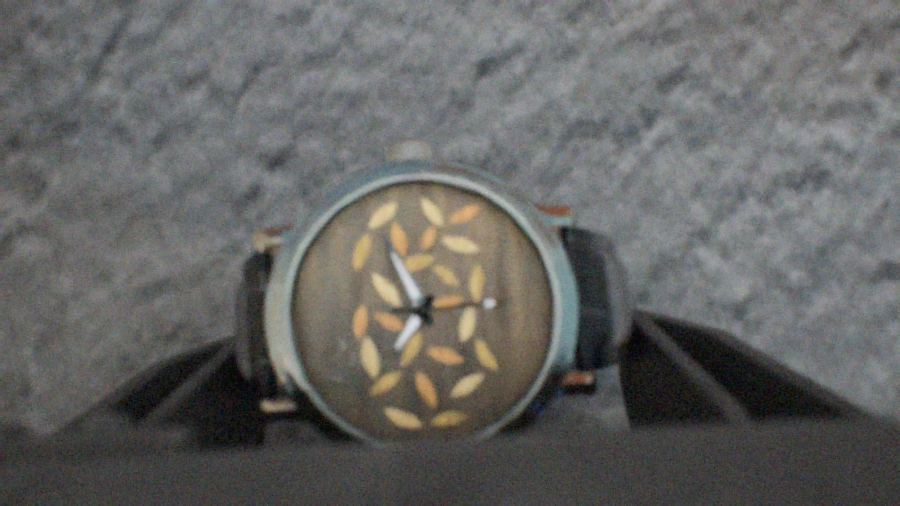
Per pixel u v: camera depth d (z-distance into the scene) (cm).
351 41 14.9
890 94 15.0
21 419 13.4
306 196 14.3
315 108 14.6
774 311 14.1
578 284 8.8
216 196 14.2
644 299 14.1
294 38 14.9
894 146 14.8
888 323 14.1
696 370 7.8
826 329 14.1
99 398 13.5
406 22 15.0
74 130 14.4
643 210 14.4
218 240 14.1
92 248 14.0
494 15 15.1
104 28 14.8
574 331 8.2
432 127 14.6
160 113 14.5
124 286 13.9
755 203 14.5
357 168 14.4
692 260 14.3
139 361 13.6
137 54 14.7
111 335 13.7
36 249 14.0
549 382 8.0
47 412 13.4
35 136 14.4
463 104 14.7
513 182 14.4
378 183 8.4
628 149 14.6
